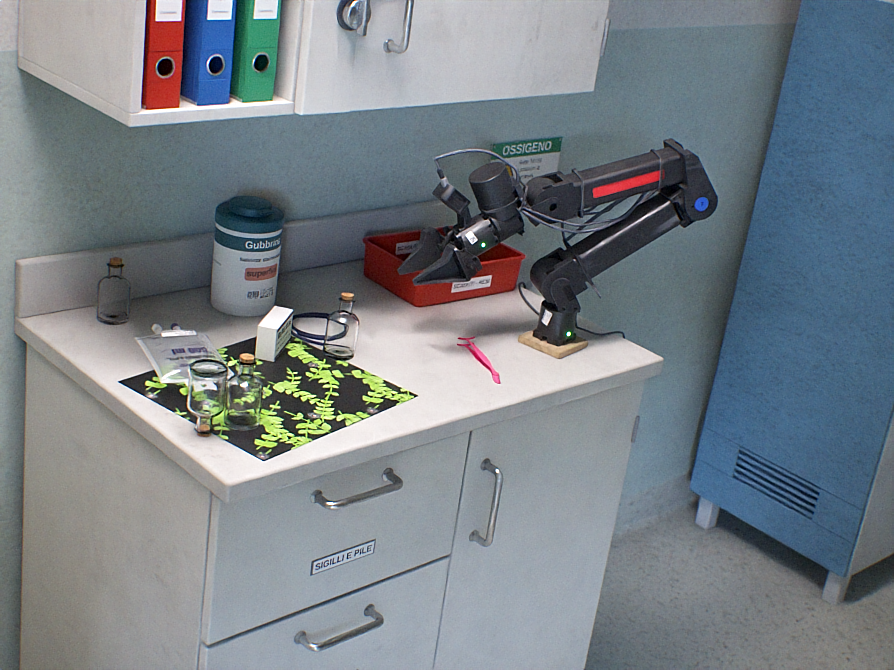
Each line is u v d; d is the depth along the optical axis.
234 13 1.813
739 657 3.107
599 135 2.901
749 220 3.425
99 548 2.029
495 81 2.148
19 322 2.090
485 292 2.442
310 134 2.367
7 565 2.271
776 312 3.301
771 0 3.141
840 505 3.259
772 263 3.287
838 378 3.206
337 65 1.923
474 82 2.118
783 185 3.228
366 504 1.960
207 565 1.810
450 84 2.085
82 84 1.828
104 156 2.108
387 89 2.002
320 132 2.381
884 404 3.128
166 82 1.782
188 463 1.789
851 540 3.253
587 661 3.012
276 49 1.881
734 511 3.495
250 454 1.802
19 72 1.962
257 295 2.206
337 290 2.377
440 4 2.011
